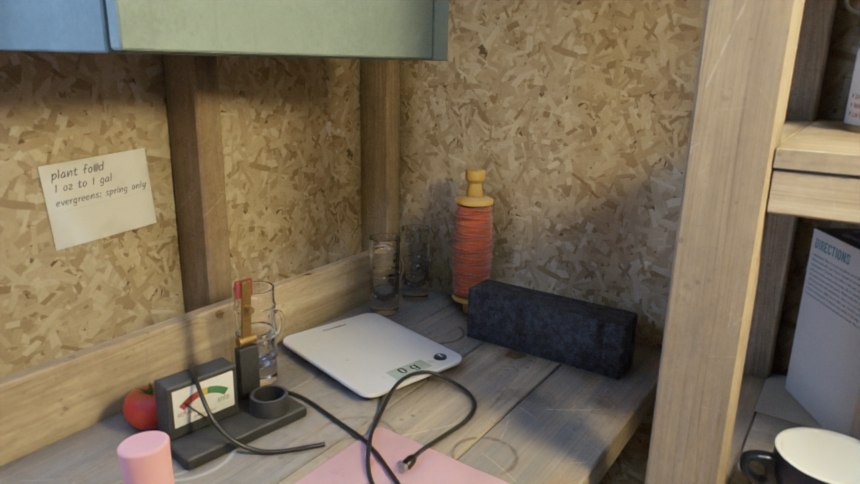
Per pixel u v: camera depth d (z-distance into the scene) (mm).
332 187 1130
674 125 893
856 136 591
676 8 860
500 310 945
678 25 863
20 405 670
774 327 839
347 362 861
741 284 529
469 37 1043
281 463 673
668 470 599
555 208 1021
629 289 979
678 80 878
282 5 604
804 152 486
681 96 880
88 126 763
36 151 720
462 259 1040
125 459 490
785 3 471
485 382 852
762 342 851
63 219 755
